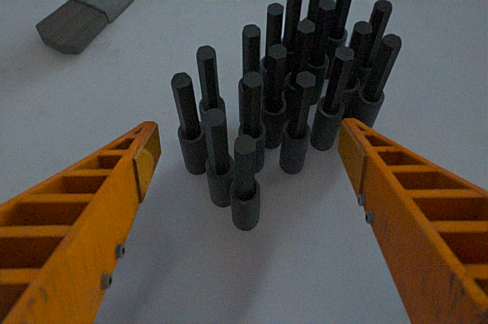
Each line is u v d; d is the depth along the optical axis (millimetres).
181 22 209
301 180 158
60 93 183
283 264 140
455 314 60
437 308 65
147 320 131
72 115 176
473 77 187
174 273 139
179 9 214
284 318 131
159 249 143
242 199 129
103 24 203
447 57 194
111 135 170
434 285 66
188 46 199
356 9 213
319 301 133
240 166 113
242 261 141
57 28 195
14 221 82
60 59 194
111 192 87
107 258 85
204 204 153
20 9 214
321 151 165
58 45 190
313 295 134
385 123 173
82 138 169
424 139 168
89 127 173
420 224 72
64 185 94
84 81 187
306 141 142
